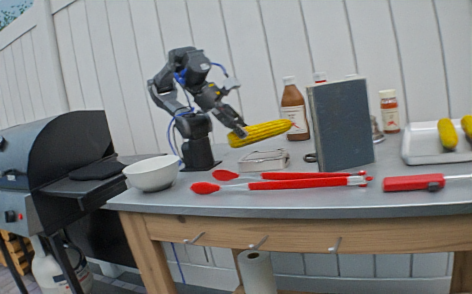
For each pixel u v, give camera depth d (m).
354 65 1.172
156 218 0.830
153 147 1.674
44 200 1.111
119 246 1.606
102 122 1.385
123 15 1.543
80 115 1.285
